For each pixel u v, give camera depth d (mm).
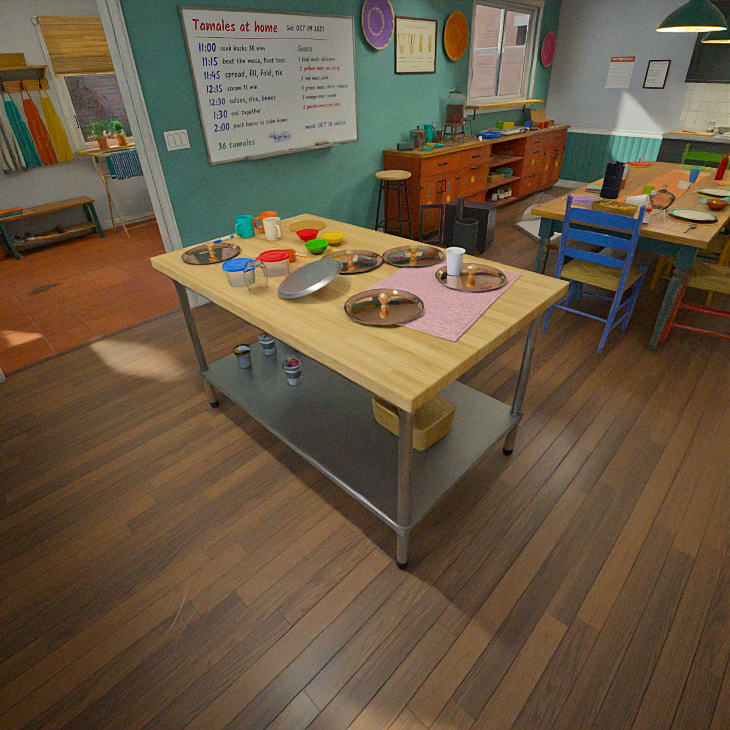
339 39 3417
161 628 1394
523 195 5704
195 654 1326
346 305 1384
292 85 3286
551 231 2807
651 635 1317
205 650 1336
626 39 5192
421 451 1691
